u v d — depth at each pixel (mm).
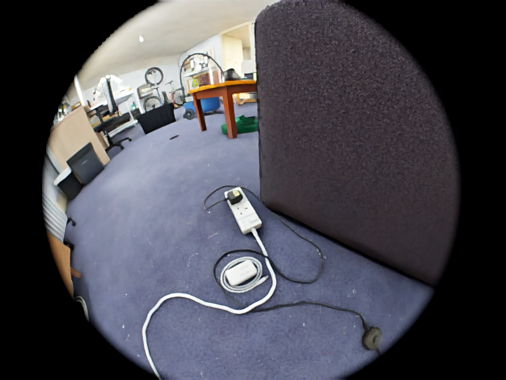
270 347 156
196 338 166
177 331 171
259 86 188
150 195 512
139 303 202
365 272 241
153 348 120
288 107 180
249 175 564
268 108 202
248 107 1801
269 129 230
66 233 301
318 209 274
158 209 450
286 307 222
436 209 83
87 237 320
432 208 89
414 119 71
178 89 3496
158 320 182
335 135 162
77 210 447
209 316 210
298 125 190
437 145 58
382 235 188
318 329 171
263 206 441
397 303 143
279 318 205
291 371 104
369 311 164
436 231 88
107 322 120
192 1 557
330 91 127
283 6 67
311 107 158
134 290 225
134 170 709
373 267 243
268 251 329
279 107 189
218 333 181
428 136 64
